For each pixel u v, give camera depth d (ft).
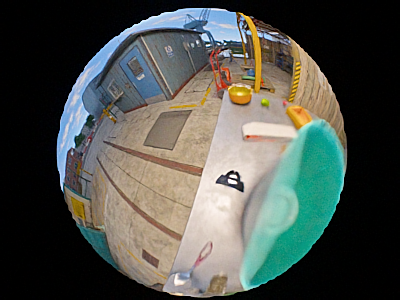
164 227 3.176
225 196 0.881
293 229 0.371
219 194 0.905
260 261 0.213
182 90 8.095
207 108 5.749
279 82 6.041
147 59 3.593
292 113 0.929
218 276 0.326
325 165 0.237
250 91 1.226
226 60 12.832
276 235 0.477
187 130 5.265
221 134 1.215
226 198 0.869
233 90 1.417
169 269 1.765
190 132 5.140
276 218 0.572
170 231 3.049
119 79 4.946
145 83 5.936
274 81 6.213
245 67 7.855
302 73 1.149
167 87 6.429
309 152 0.367
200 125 5.196
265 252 0.317
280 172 0.206
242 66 8.058
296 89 2.327
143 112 8.308
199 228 0.778
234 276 0.285
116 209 4.047
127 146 6.437
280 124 1.055
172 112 6.526
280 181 0.177
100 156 8.387
